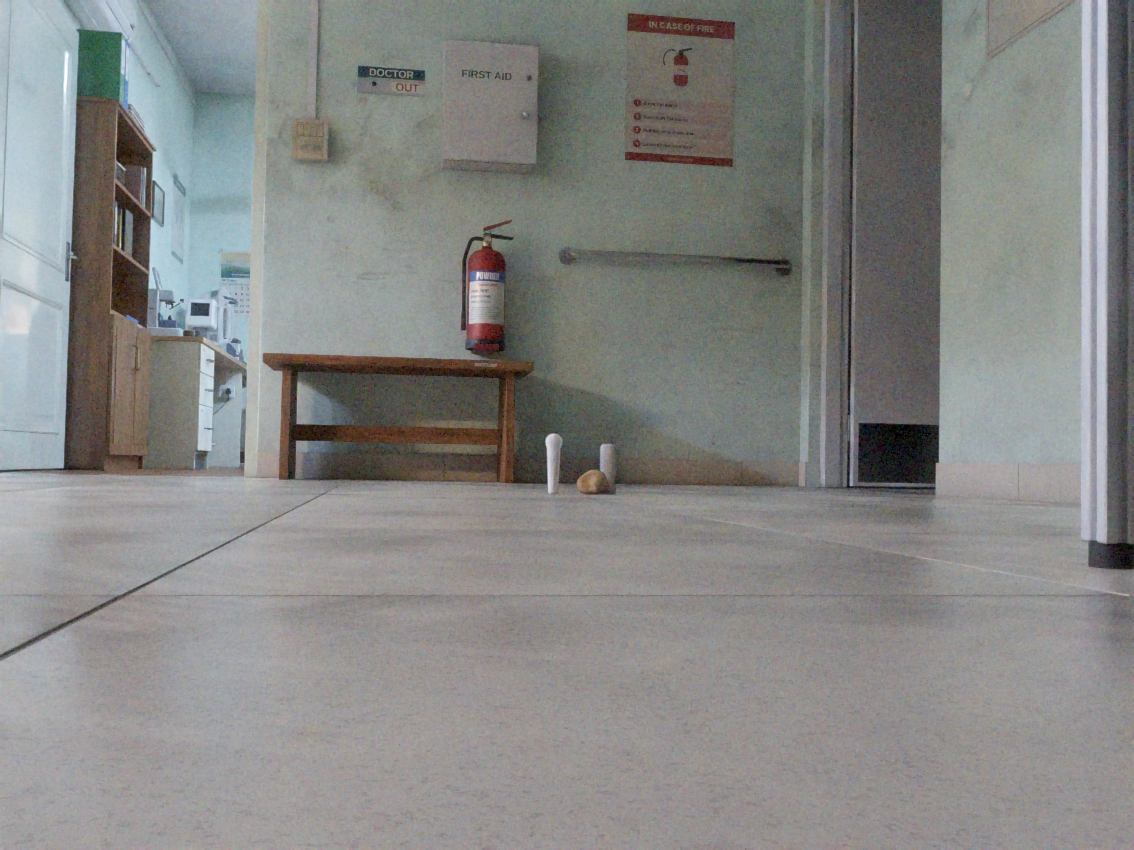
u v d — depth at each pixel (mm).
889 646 462
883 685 379
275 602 566
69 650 416
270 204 4125
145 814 227
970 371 3133
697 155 4386
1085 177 892
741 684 375
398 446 4171
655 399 4333
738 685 374
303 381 4123
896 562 882
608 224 4326
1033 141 2850
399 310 4187
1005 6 2987
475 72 4110
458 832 220
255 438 4141
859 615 559
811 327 4360
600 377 4301
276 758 272
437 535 1097
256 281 4159
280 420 4105
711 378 4372
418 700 341
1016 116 2931
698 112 4392
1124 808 244
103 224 5204
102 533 1036
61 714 313
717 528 1320
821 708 340
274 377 4107
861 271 4316
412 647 437
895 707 344
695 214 4383
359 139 4184
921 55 4385
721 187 4403
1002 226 2986
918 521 1597
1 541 920
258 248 4164
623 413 4311
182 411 6138
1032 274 2840
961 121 3217
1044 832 227
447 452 4199
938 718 330
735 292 4399
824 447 4306
